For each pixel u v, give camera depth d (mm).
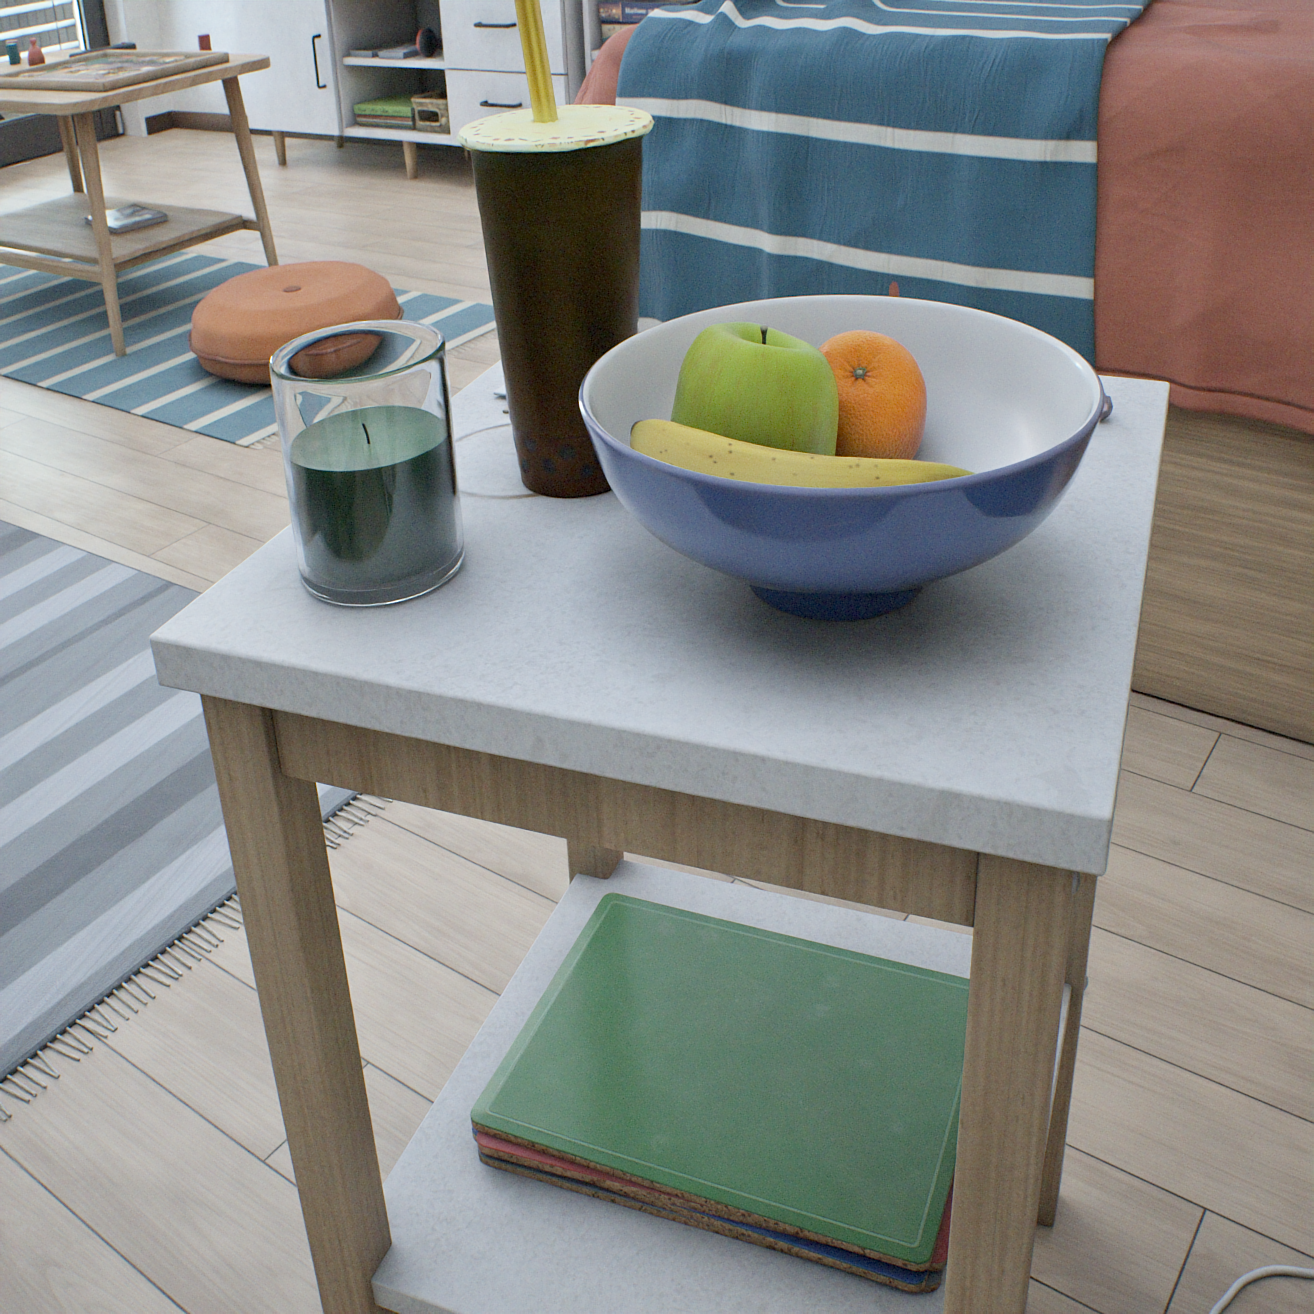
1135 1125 1112
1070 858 483
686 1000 917
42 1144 1152
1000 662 558
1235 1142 1090
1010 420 635
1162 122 1398
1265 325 1380
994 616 589
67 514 2263
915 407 623
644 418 645
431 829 1497
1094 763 497
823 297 685
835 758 508
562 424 691
